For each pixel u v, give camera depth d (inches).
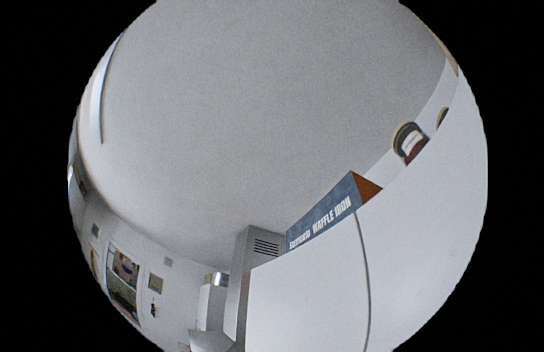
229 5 8.73
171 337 22.65
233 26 11.23
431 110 13.40
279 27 11.59
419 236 4.12
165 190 30.20
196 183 27.92
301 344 5.21
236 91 17.08
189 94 16.90
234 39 12.51
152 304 34.81
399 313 2.51
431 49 6.23
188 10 7.62
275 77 15.92
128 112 16.99
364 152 21.98
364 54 12.58
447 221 2.92
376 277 5.07
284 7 9.47
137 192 32.36
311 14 9.96
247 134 21.07
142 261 50.56
